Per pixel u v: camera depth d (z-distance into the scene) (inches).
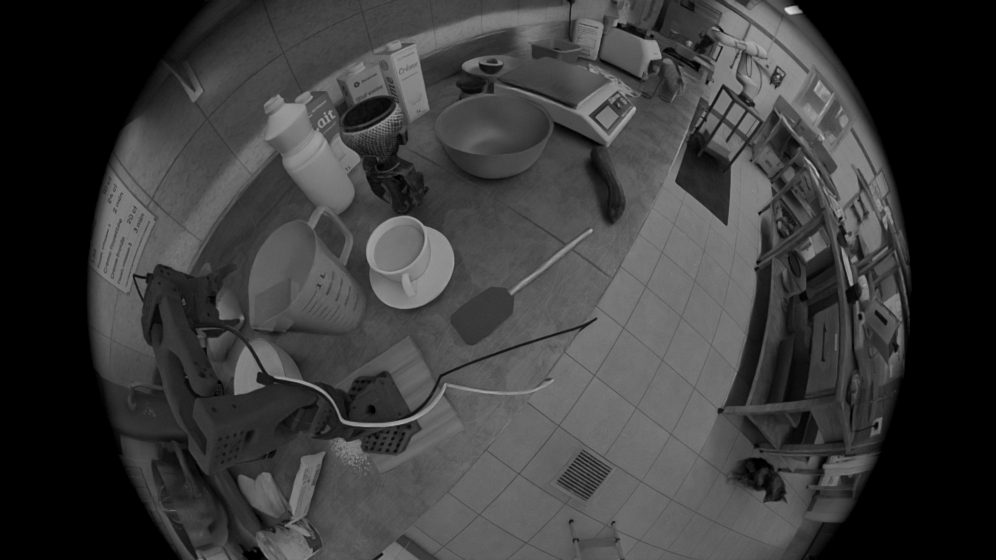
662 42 43.34
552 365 13.02
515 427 43.39
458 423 11.39
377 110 10.30
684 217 59.65
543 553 33.66
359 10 10.10
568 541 34.54
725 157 63.66
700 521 32.15
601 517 36.20
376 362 12.31
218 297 14.18
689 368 46.08
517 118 17.18
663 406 43.68
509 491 39.08
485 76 20.82
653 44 20.47
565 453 41.51
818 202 26.36
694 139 74.60
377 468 10.41
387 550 27.63
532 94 17.73
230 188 12.27
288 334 13.35
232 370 12.16
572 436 42.60
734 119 79.61
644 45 20.20
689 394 44.13
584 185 17.05
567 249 14.79
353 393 11.08
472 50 22.41
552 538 35.02
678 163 67.89
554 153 18.16
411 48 13.63
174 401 2.21
